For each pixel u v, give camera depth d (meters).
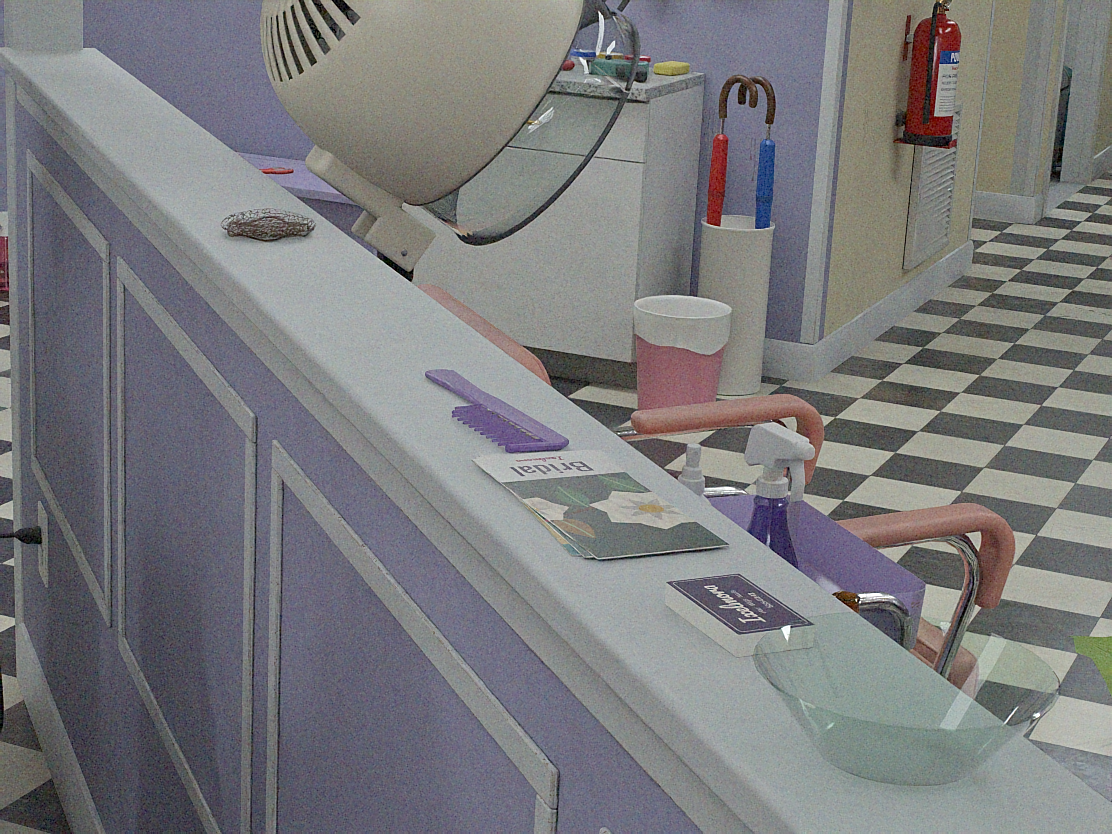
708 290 6.109
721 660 1.239
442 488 1.533
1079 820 1.065
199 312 2.391
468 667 1.570
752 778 1.094
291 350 1.915
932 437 5.863
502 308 6.215
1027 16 8.815
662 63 6.184
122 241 2.816
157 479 2.676
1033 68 8.854
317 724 2.001
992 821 1.059
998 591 3.052
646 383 5.860
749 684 1.207
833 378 6.411
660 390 5.834
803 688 1.206
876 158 6.639
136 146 2.813
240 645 2.287
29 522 3.832
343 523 1.861
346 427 1.827
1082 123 9.949
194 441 2.454
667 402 5.837
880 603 2.369
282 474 2.050
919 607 2.423
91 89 3.285
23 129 3.635
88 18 7.086
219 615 2.378
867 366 6.569
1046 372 6.613
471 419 1.669
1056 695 4.186
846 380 6.396
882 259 6.899
